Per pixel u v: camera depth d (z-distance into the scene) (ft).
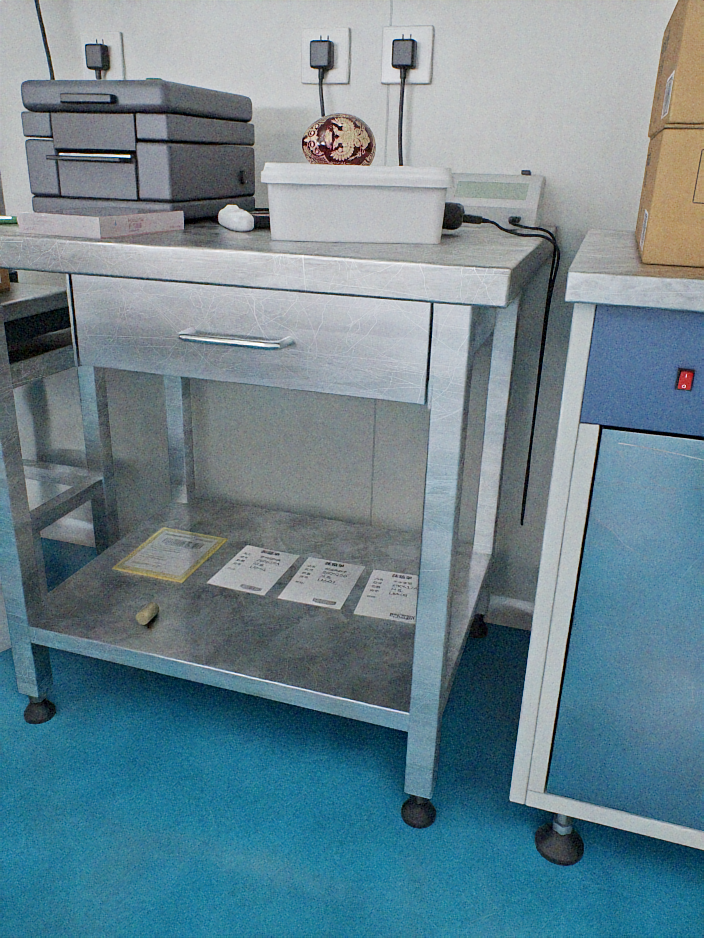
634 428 2.528
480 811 3.568
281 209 2.937
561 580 2.788
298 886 3.174
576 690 2.922
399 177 2.892
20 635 3.847
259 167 4.608
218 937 2.957
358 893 3.151
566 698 2.947
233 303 2.881
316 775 3.748
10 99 4.950
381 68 4.190
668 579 2.665
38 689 3.958
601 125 3.989
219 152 3.795
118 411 5.521
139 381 5.380
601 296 2.372
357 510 5.202
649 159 3.199
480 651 4.739
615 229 4.135
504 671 4.559
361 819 3.505
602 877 3.254
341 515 5.253
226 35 4.406
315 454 5.154
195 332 2.964
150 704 4.199
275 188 2.912
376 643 3.761
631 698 2.863
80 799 3.569
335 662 3.610
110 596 4.093
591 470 2.617
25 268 2.953
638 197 4.050
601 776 3.019
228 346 2.815
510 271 2.417
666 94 2.652
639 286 2.330
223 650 3.673
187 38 4.479
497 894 3.164
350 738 3.995
